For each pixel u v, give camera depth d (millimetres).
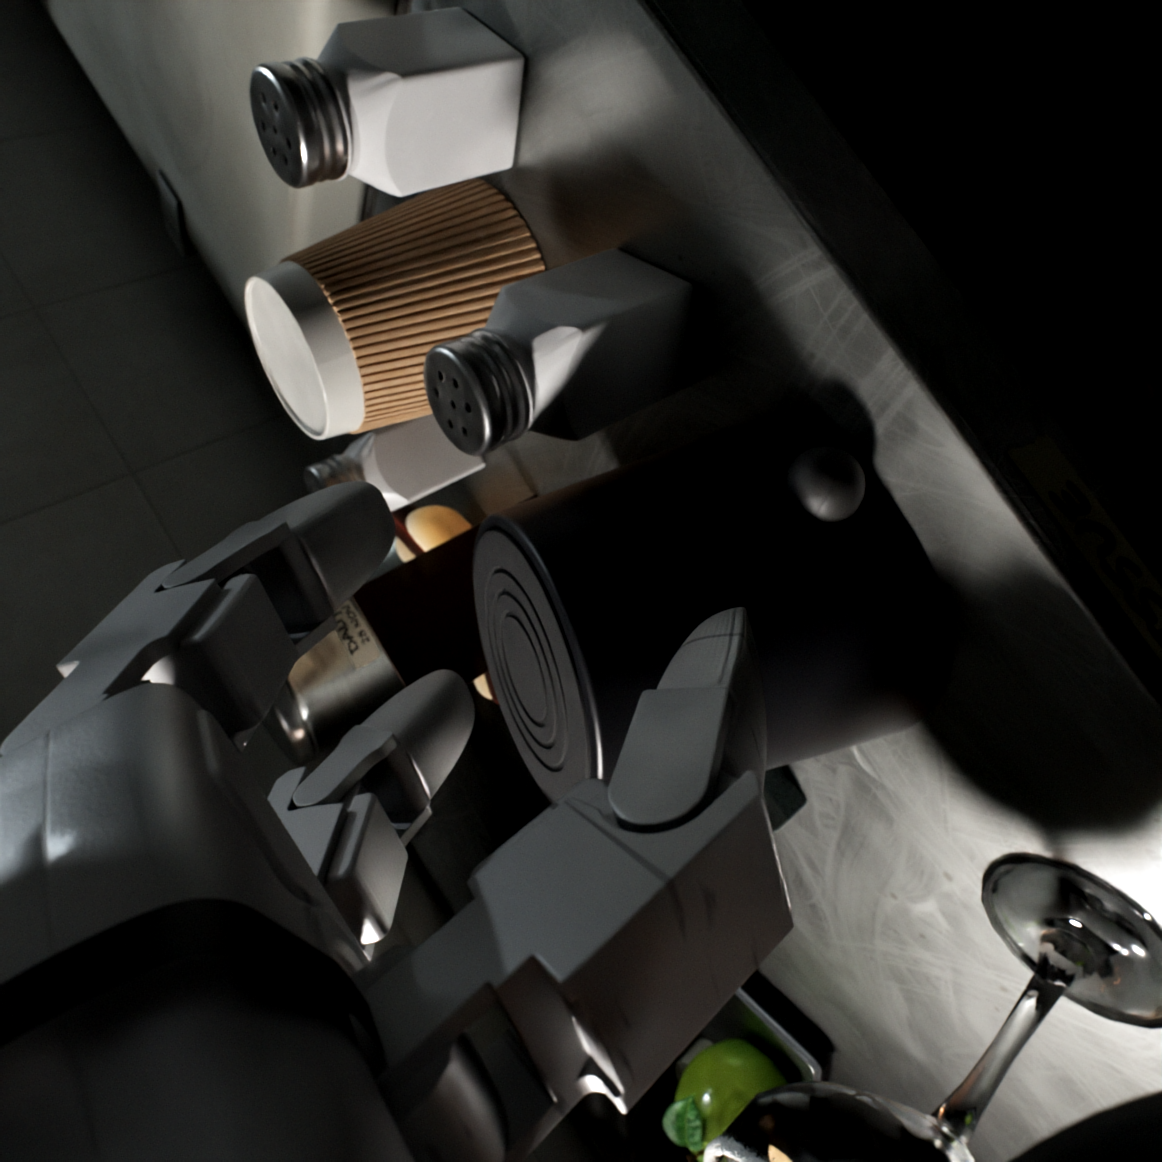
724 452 279
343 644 572
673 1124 471
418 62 283
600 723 232
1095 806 256
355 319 317
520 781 707
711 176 262
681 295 285
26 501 717
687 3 261
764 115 255
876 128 1058
